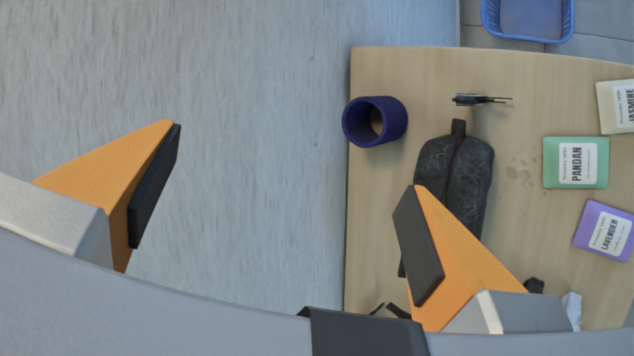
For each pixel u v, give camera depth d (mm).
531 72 455
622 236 399
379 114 593
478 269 72
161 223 360
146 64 319
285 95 502
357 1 625
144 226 69
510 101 480
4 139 209
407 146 577
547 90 447
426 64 536
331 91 594
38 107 233
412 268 85
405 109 564
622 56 967
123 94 304
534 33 1133
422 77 544
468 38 1274
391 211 612
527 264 501
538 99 457
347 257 675
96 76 276
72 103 260
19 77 212
